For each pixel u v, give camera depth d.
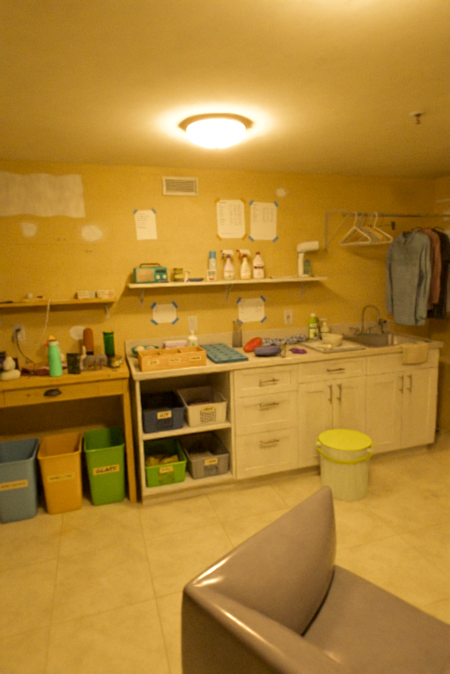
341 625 1.227
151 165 2.948
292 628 1.161
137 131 2.204
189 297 3.197
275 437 2.907
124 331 3.084
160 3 1.138
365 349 3.033
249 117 2.040
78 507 2.733
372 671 1.080
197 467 2.824
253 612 1.025
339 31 1.301
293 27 1.272
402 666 1.091
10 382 2.438
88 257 2.936
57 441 2.949
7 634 1.812
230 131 2.059
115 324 3.057
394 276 3.524
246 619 0.981
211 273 3.024
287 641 0.927
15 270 2.808
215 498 2.825
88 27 1.242
